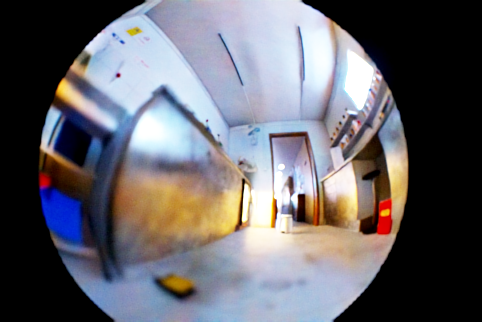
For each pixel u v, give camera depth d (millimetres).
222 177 1118
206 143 867
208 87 1945
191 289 266
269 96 1981
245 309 174
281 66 1256
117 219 260
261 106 2293
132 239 295
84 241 124
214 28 740
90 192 412
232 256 697
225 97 2181
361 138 800
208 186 869
